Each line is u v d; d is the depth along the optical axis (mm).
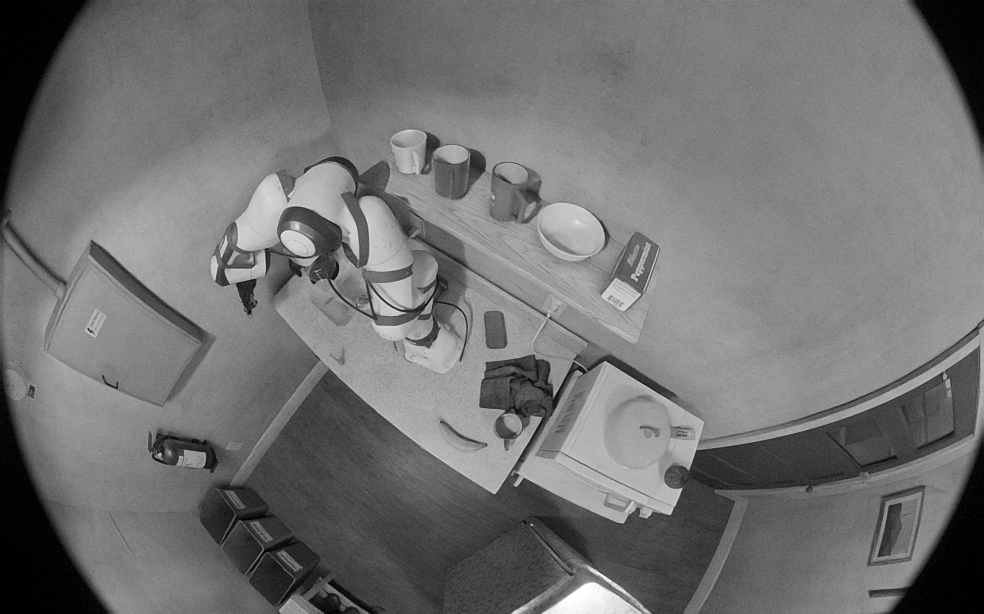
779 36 151
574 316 941
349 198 448
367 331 992
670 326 707
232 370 939
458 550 1267
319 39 558
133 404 405
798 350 458
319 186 408
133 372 374
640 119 395
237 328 905
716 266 499
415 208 595
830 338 369
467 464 815
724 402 778
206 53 300
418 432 846
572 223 590
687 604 990
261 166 709
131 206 308
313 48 594
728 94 272
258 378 1129
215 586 385
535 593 624
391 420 852
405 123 697
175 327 538
